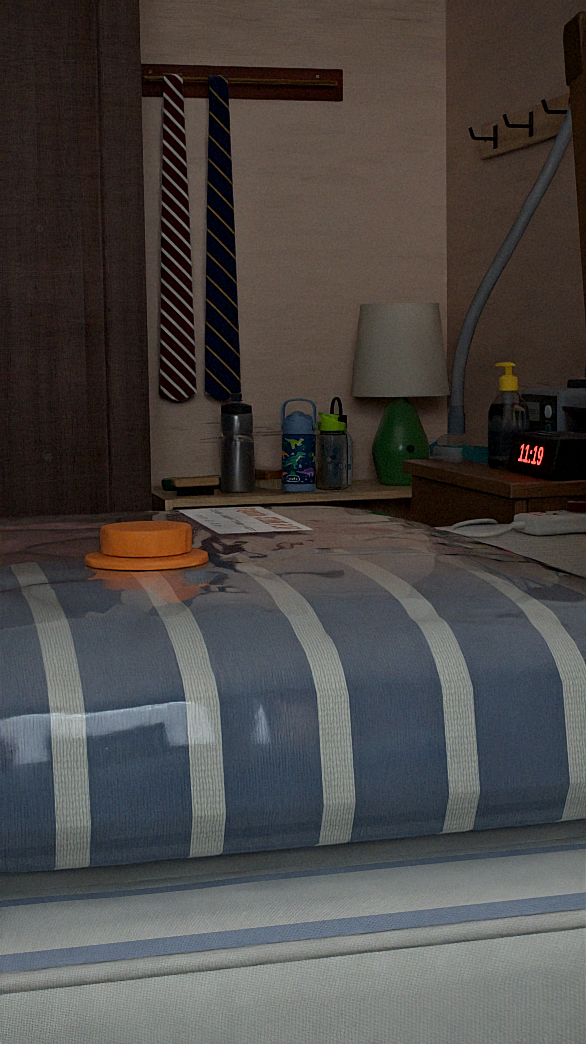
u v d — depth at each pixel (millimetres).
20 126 2808
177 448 3542
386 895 714
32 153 2818
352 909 703
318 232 3570
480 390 3475
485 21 3356
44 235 2839
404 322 3377
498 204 3327
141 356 2903
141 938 676
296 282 3570
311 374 3601
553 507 2198
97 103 2844
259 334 3561
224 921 690
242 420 3336
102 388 2899
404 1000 687
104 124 2843
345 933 690
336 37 3534
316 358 3600
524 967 701
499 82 3294
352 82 3553
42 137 2820
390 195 3603
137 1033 658
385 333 3384
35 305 2848
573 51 1244
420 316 3386
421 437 3456
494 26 3308
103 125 2844
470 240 3496
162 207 3400
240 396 3355
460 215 3551
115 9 2827
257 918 693
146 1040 659
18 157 2813
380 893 716
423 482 2561
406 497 3355
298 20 3509
